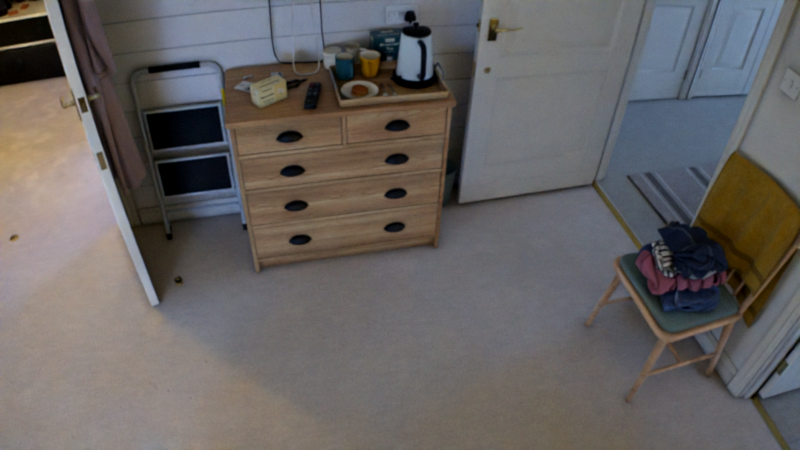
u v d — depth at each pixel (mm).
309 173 2370
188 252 2753
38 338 2325
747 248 2017
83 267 2645
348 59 2369
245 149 2219
